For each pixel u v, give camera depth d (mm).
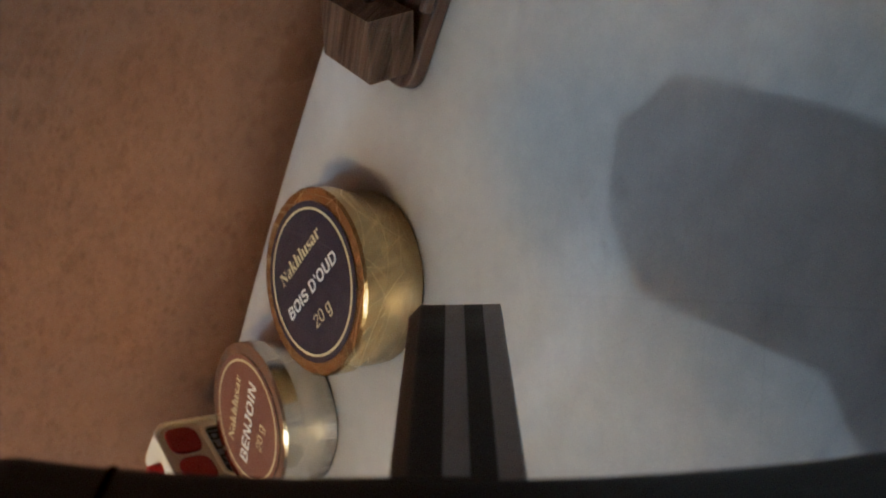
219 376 353
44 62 268
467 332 113
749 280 182
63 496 58
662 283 202
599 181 217
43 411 363
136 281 355
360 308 261
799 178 171
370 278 260
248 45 320
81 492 59
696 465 194
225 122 336
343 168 315
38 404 358
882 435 155
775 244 176
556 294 231
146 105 307
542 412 237
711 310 191
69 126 290
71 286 333
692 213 194
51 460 384
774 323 177
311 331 286
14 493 58
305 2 324
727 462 187
